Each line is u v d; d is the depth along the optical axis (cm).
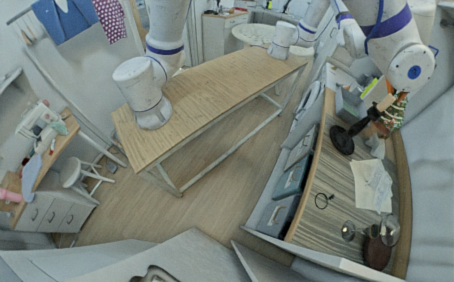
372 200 37.3
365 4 8.4
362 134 54.2
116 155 138.6
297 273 74.1
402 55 9.2
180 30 39.8
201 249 59.3
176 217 112.4
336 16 37.0
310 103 99.8
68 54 60.0
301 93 198.0
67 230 76.0
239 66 87.8
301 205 39.6
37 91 50.5
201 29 170.8
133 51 110.8
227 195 123.8
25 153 53.5
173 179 129.3
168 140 58.4
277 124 164.5
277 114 156.3
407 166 37.4
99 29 69.8
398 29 7.4
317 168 45.0
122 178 126.4
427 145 28.0
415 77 9.5
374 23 9.7
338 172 44.1
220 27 156.7
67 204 73.6
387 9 6.6
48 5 23.2
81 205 88.2
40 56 41.9
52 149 56.9
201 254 52.1
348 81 86.0
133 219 108.0
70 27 43.5
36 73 44.7
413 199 28.5
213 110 66.9
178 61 53.6
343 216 35.9
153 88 47.9
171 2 27.8
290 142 132.2
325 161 46.4
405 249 20.7
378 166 44.9
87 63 78.1
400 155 44.3
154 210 114.0
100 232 97.0
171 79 79.3
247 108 175.2
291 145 134.6
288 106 181.0
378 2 6.8
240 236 106.1
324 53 131.1
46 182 63.0
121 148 132.3
